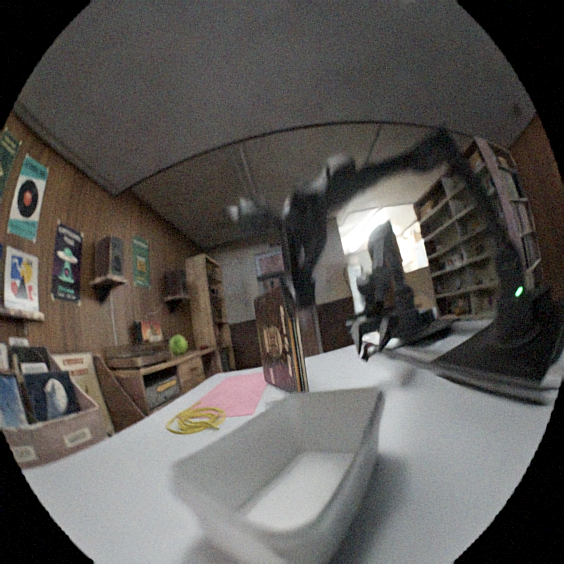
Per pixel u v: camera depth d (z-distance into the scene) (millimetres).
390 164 349
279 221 349
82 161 1054
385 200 3580
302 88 1176
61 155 852
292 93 1211
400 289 887
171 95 985
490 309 1647
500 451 87
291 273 251
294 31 750
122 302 1651
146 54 637
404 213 4340
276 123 1471
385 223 824
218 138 1489
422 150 317
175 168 1900
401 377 540
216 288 3937
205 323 3084
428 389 393
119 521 123
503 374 177
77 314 1070
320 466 284
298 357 682
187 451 389
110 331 1419
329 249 3925
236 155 1920
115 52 502
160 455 360
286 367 719
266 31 737
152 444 409
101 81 613
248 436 274
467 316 1943
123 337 1576
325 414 335
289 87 1159
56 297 875
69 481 138
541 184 686
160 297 2357
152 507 186
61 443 317
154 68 751
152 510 179
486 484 65
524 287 211
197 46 731
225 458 231
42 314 682
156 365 1322
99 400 1022
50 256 839
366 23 640
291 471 289
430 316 888
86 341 1116
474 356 313
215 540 132
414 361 580
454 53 555
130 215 1911
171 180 2047
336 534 112
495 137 1237
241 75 1008
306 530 86
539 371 83
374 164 355
